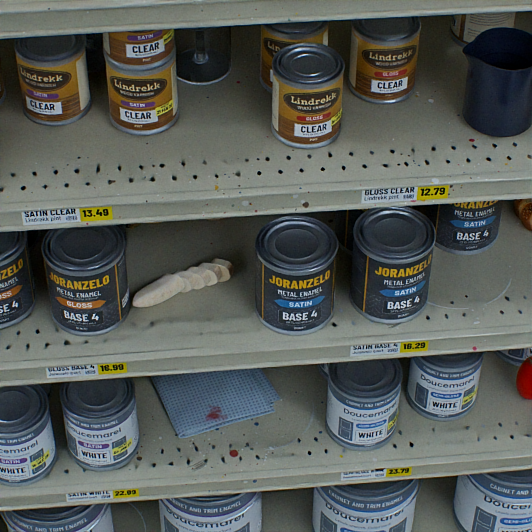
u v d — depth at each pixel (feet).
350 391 6.688
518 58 5.812
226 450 6.939
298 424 7.059
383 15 4.993
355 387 6.724
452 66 6.132
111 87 5.682
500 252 6.628
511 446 6.970
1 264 6.005
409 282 6.132
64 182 5.570
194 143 5.746
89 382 6.730
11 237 6.107
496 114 5.690
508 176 5.622
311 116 5.610
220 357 6.206
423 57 6.176
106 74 6.068
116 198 5.508
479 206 6.402
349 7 4.973
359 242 6.110
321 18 4.975
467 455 6.930
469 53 5.660
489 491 7.353
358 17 4.987
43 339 6.213
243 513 7.316
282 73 5.543
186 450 6.937
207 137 5.773
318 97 5.549
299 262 6.014
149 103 5.670
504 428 7.050
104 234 6.126
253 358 6.233
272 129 5.790
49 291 6.172
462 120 5.868
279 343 6.211
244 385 7.185
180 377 7.219
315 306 6.146
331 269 6.074
